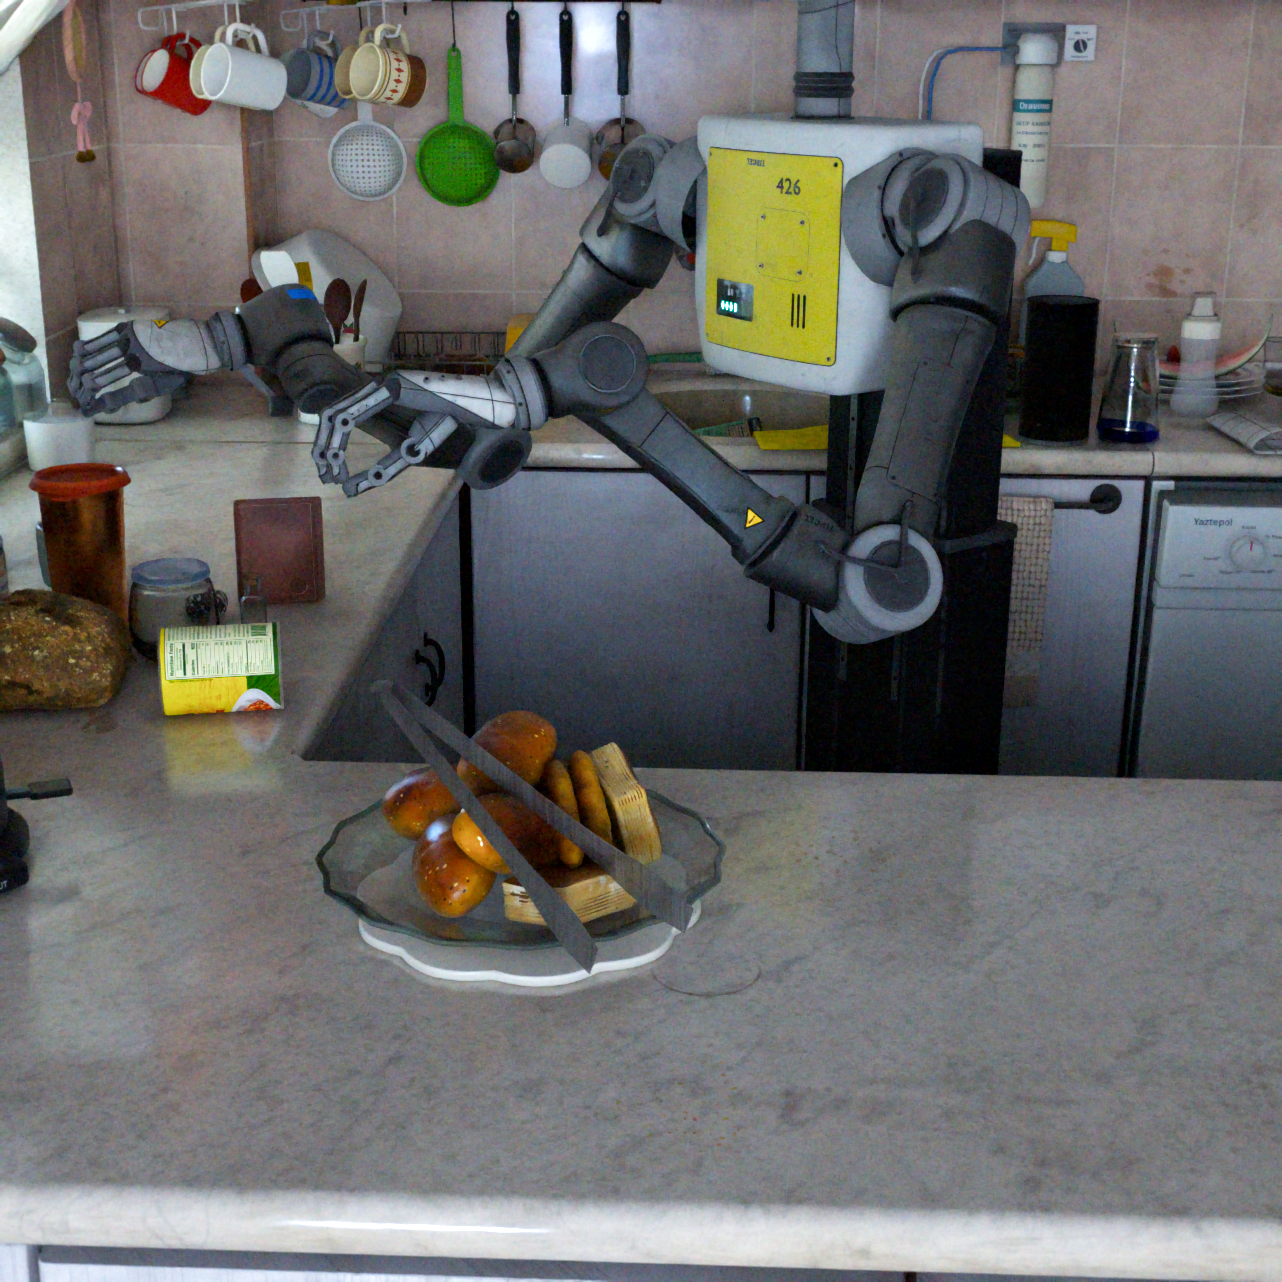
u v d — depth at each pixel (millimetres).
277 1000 1144
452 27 3078
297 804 1431
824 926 1242
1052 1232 936
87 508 1753
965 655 2206
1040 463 2633
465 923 1228
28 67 2616
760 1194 957
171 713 1597
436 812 1263
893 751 2276
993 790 1464
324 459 1583
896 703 2256
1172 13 3024
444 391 1572
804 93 1987
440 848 1207
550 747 1269
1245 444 2643
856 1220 941
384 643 2086
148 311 2800
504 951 1191
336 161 3075
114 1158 984
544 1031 1111
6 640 1593
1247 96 3058
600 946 1199
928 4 3035
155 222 3008
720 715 2808
